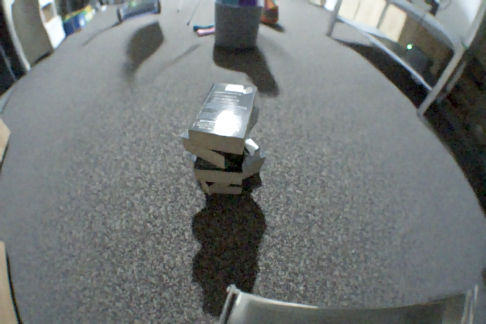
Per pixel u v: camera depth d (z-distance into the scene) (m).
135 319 0.345
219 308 0.403
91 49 1.117
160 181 0.584
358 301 0.416
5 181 0.441
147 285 0.409
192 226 0.520
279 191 0.608
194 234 0.508
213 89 0.433
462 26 0.613
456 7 0.549
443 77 0.711
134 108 0.750
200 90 0.843
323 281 0.457
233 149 0.368
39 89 0.827
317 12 2.293
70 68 0.958
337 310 0.230
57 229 0.427
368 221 0.569
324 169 0.671
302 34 1.456
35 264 0.328
